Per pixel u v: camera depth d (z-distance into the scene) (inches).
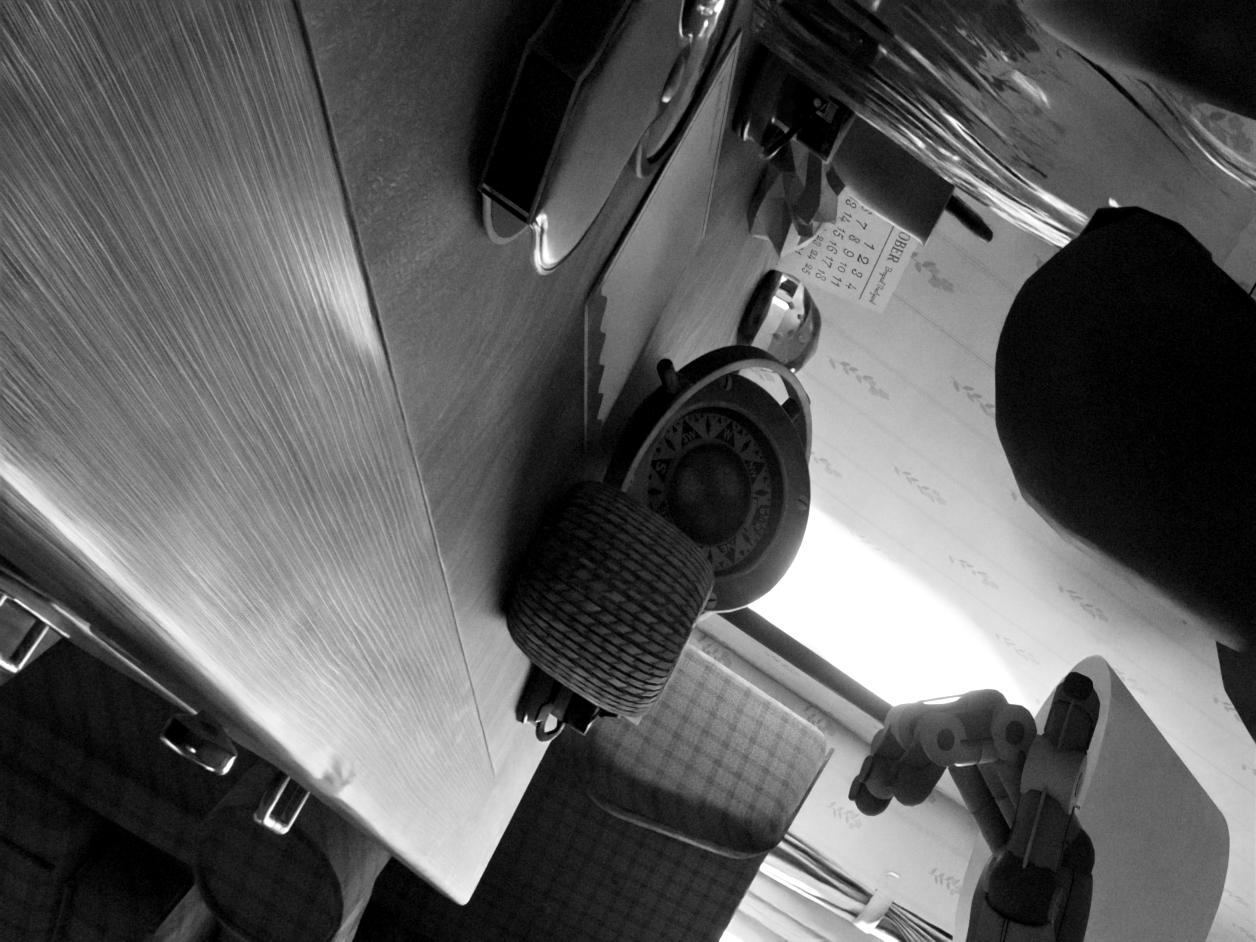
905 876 109.44
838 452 67.21
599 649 20.92
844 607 85.91
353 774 16.28
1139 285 3.80
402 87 8.09
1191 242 4.06
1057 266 3.97
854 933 106.22
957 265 49.03
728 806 70.41
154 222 6.21
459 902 40.53
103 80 5.36
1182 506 3.73
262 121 6.75
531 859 80.89
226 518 8.70
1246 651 4.00
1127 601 65.02
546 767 77.86
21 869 50.87
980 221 37.70
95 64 5.27
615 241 16.33
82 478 6.67
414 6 7.72
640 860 80.91
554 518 20.99
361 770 16.63
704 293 27.43
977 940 26.99
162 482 7.55
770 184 27.48
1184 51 3.29
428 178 9.22
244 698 10.86
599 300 16.75
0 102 4.85
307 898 51.27
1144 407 3.72
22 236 5.33
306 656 11.96
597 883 81.70
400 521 12.91
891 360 57.07
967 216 37.50
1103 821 59.32
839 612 87.19
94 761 50.16
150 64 5.62
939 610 78.20
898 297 52.74
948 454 61.58
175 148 6.10
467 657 20.07
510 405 14.96
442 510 14.16
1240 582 3.73
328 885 50.63
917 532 70.55
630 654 21.03
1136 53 3.40
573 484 22.26
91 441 6.59
